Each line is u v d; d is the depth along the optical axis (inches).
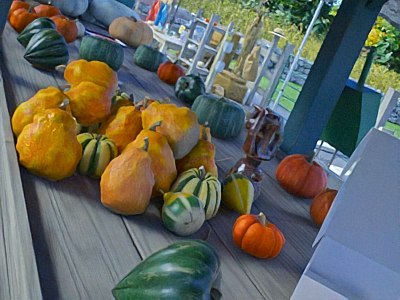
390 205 33.37
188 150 41.82
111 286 26.92
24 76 57.99
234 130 67.00
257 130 46.30
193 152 42.29
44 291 24.38
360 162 32.36
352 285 38.14
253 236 36.46
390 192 32.69
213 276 23.02
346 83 72.15
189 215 34.56
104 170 38.54
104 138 40.14
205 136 43.28
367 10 66.40
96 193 36.79
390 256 36.35
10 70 57.99
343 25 67.03
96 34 105.88
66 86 39.53
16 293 23.83
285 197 54.53
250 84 465.37
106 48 77.13
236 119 66.56
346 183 32.98
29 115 38.16
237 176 44.46
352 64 68.55
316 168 55.24
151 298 22.48
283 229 45.21
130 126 42.11
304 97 70.20
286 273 37.02
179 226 34.65
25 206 29.12
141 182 34.27
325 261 38.59
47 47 62.52
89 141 38.71
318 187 54.91
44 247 27.81
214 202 38.78
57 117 34.72
